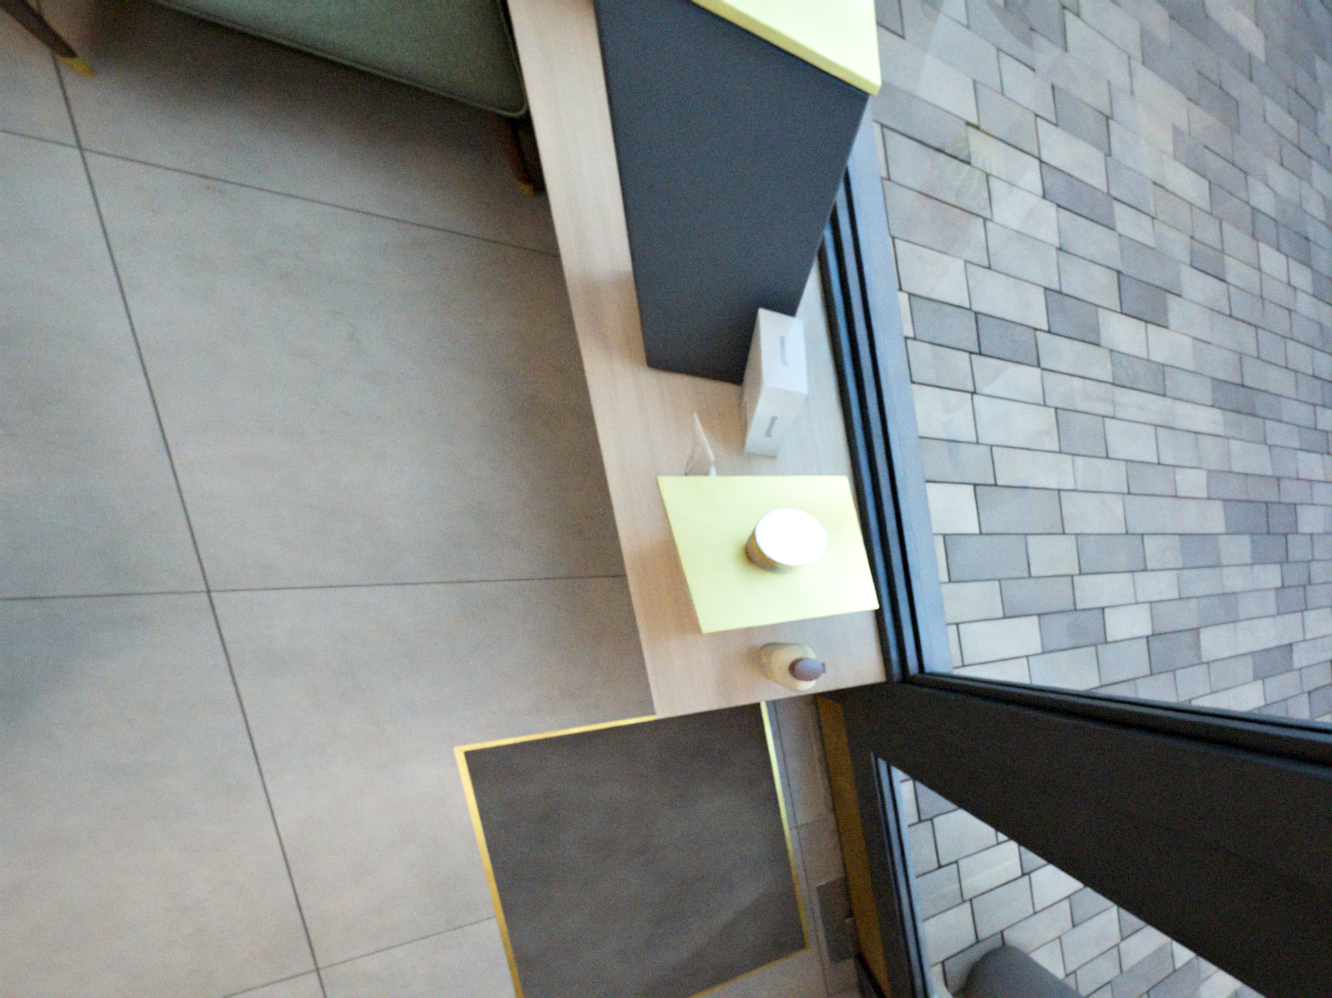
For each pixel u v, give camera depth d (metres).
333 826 0.675
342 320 0.676
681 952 0.887
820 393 0.525
